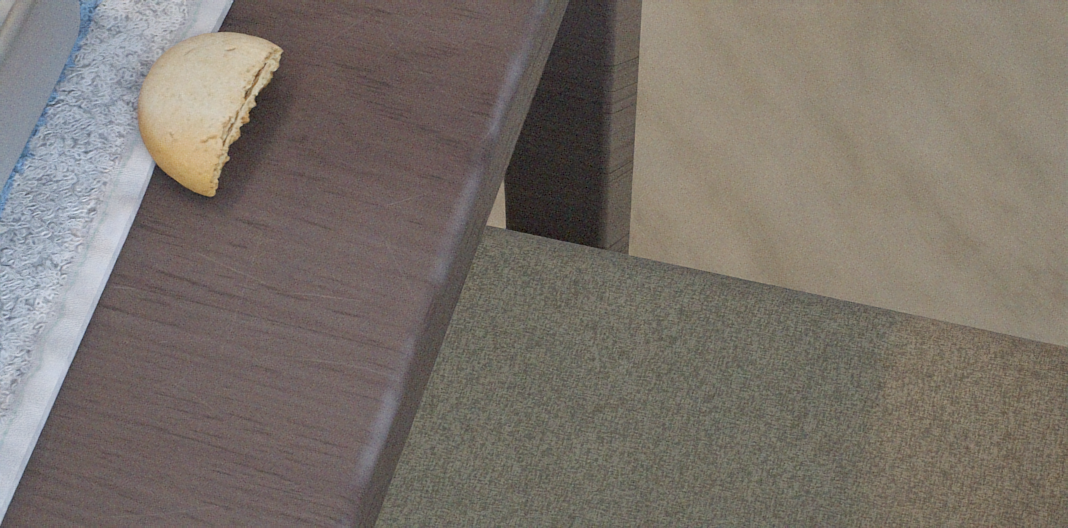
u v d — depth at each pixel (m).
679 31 1.795
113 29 0.797
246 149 0.777
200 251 0.757
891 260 1.691
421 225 0.763
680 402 1.078
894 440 1.069
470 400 1.078
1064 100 1.764
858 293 1.676
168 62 0.768
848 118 1.754
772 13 1.804
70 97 0.782
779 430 1.071
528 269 1.114
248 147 0.778
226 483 0.715
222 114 0.760
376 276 0.753
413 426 1.071
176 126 0.758
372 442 0.723
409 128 0.782
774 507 1.051
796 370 1.087
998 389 1.083
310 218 0.764
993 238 1.701
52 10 0.763
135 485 0.714
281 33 0.802
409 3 0.809
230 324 0.743
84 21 0.799
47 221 0.757
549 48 0.829
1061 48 1.788
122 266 0.754
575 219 1.320
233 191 0.769
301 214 0.765
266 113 0.785
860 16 1.803
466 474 1.059
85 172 0.767
